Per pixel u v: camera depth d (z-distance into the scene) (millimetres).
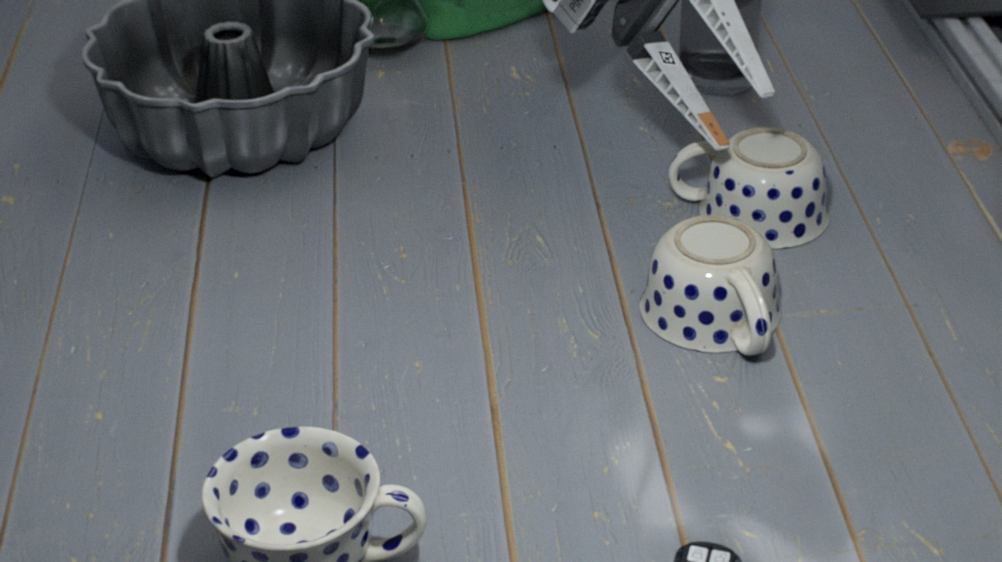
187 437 1092
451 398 1120
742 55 1182
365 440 1085
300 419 1105
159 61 1481
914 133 1405
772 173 1239
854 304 1198
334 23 1470
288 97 1312
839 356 1147
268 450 996
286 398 1124
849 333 1169
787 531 1002
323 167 1382
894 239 1268
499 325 1188
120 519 1027
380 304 1214
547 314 1198
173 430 1099
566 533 1007
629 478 1047
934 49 1538
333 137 1386
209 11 1499
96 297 1232
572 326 1185
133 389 1137
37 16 1653
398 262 1260
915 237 1270
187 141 1323
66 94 1508
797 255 1253
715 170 1270
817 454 1061
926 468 1046
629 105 1458
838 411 1096
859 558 980
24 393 1136
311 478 1013
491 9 1625
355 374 1145
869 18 1596
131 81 1457
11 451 1084
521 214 1312
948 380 1120
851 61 1520
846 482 1037
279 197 1344
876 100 1456
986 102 1416
